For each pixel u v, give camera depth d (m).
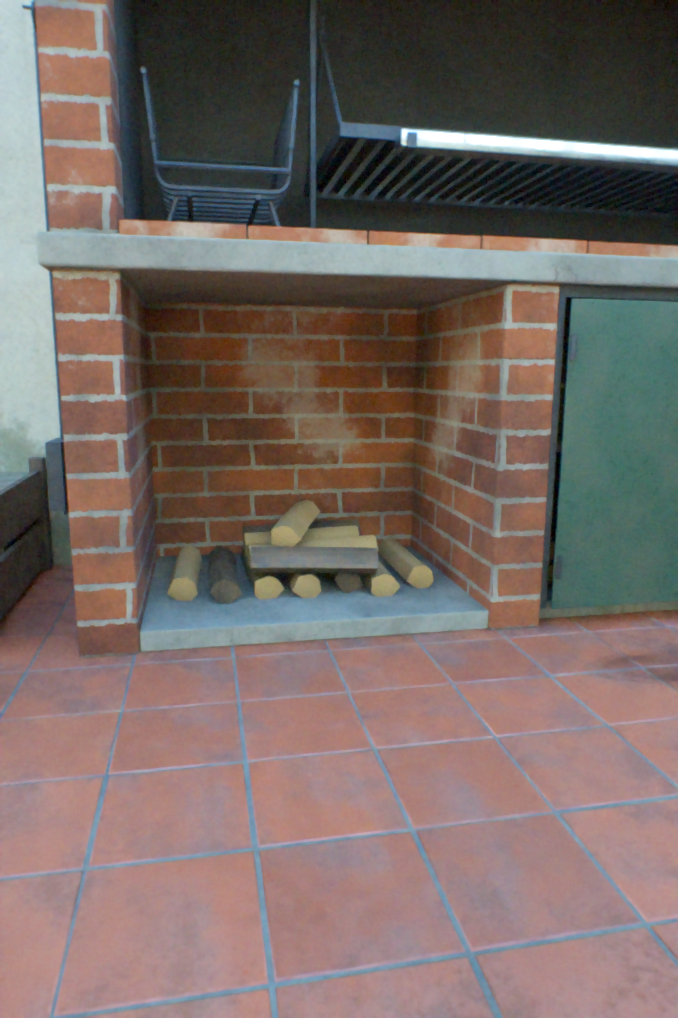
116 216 1.284
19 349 1.981
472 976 0.677
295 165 1.910
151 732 1.135
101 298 1.305
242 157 1.880
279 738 1.120
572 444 1.522
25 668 1.376
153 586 1.758
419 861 0.838
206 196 1.467
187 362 1.959
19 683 1.312
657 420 1.551
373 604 1.632
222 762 1.051
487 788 0.987
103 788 0.984
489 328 1.545
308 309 1.996
